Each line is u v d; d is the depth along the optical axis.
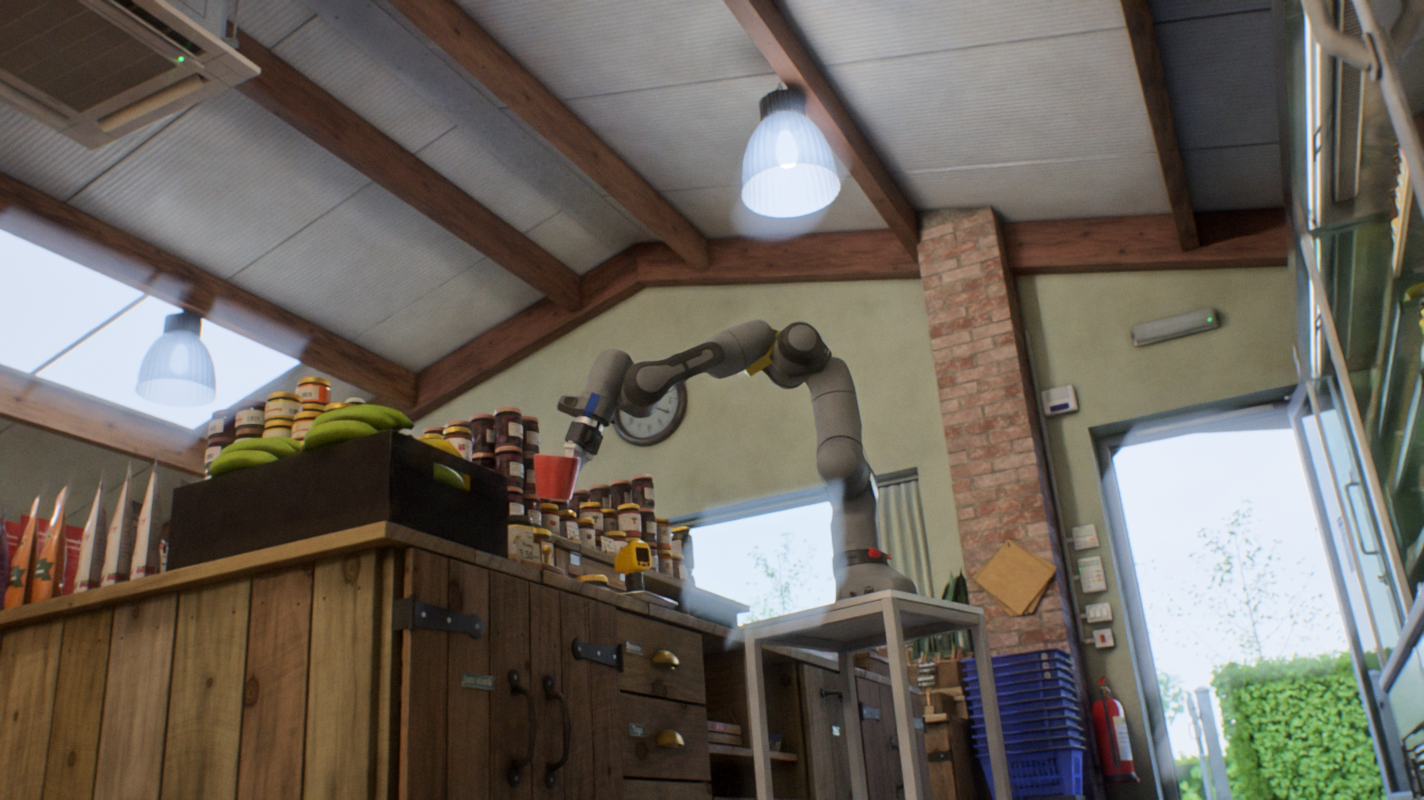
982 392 6.129
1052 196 6.196
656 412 7.435
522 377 8.051
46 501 8.381
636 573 2.710
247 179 6.253
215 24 4.305
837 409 2.713
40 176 5.824
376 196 6.659
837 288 7.102
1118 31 4.736
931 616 2.441
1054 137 5.613
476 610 1.918
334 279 7.186
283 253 6.844
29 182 5.836
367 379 7.861
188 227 6.432
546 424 7.836
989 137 5.711
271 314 7.180
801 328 2.722
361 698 1.738
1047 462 6.206
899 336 6.818
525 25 5.412
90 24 4.060
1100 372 6.213
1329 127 3.329
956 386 6.203
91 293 6.641
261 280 6.994
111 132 4.660
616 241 7.694
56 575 2.174
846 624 2.596
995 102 5.397
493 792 1.856
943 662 5.570
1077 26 4.747
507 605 1.998
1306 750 10.236
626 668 2.337
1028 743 5.141
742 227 7.249
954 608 2.510
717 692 2.949
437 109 6.215
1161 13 4.581
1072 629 5.793
